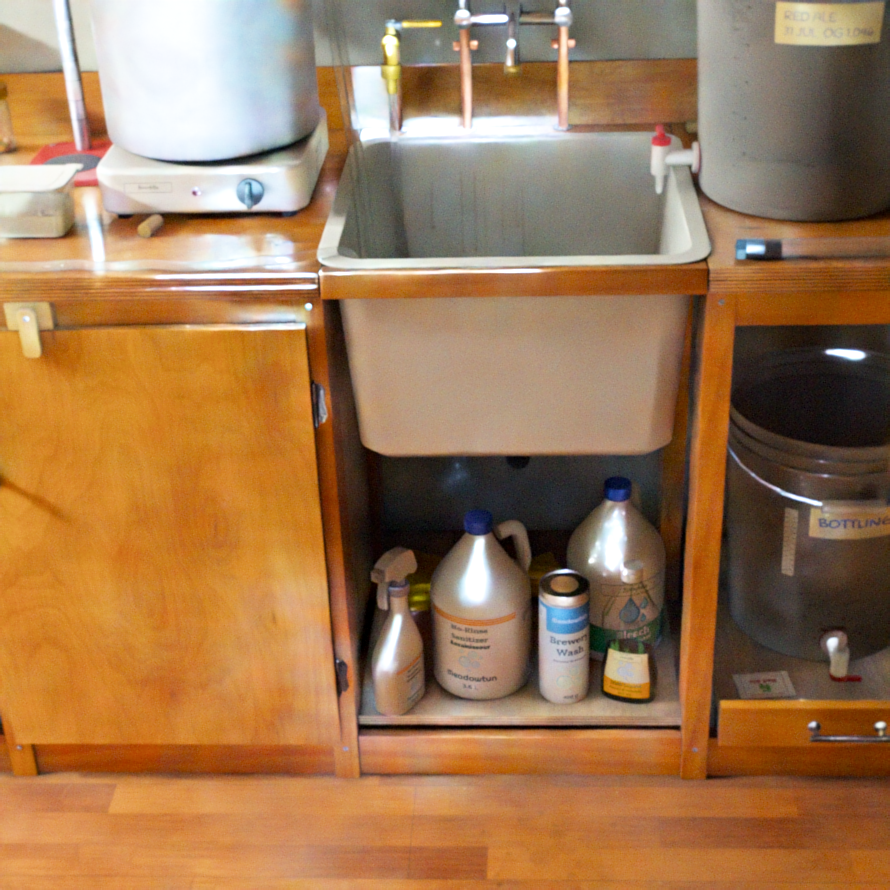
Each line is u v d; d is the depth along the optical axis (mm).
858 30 1871
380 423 2074
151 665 2256
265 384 2017
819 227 1998
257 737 2314
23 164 2338
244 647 2231
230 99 2011
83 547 2158
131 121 2050
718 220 2032
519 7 2263
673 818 2267
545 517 2789
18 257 2005
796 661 2384
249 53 1994
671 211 2179
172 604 2200
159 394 2032
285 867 2208
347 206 2117
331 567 2177
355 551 2462
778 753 2317
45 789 2371
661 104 2392
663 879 2162
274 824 2286
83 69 2421
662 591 2420
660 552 2383
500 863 2200
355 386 2061
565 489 2758
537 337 1990
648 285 1909
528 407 2049
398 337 1999
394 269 1925
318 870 2200
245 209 2080
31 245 2041
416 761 2359
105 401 2041
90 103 2435
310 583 2170
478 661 2323
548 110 2405
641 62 2361
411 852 2225
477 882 2169
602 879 2166
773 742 2276
